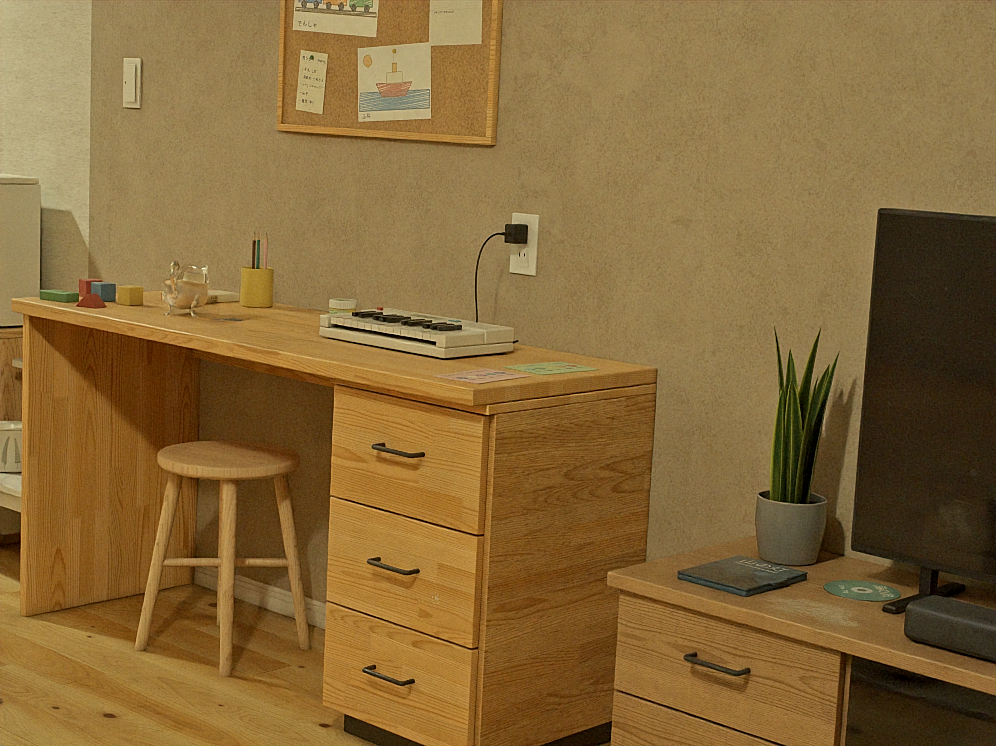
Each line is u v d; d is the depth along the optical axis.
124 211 4.377
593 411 3.143
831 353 3.010
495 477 2.973
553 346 3.441
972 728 2.740
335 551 3.230
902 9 2.870
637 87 3.252
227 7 4.043
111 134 4.389
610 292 3.332
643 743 2.827
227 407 4.155
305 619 3.803
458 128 3.554
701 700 2.740
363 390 3.147
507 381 3.004
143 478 4.134
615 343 3.333
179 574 4.252
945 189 2.841
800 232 3.034
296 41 3.870
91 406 3.999
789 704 2.628
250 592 4.140
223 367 4.154
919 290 2.703
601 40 3.302
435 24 3.575
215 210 4.130
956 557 2.695
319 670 3.676
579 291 3.385
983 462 2.652
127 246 4.379
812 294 3.027
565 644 3.176
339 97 3.789
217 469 3.580
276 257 3.992
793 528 2.907
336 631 3.244
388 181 3.723
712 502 3.206
